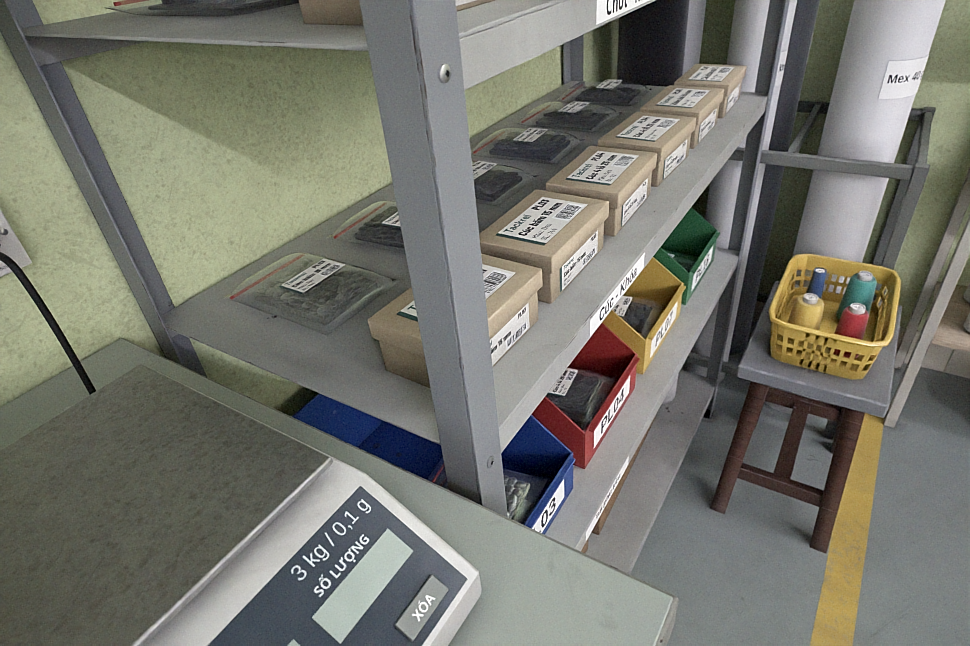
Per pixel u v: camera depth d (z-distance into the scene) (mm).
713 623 1223
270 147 771
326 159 855
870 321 1262
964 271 1603
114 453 380
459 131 339
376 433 1007
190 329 658
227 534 322
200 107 679
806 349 1136
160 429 395
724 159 988
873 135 1219
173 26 444
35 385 606
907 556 1307
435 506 437
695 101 991
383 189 947
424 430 502
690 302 1254
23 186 555
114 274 644
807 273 1442
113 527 332
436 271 374
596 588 376
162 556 314
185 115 666
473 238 380
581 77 1392
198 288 734
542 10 389
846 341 1074
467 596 352
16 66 528
